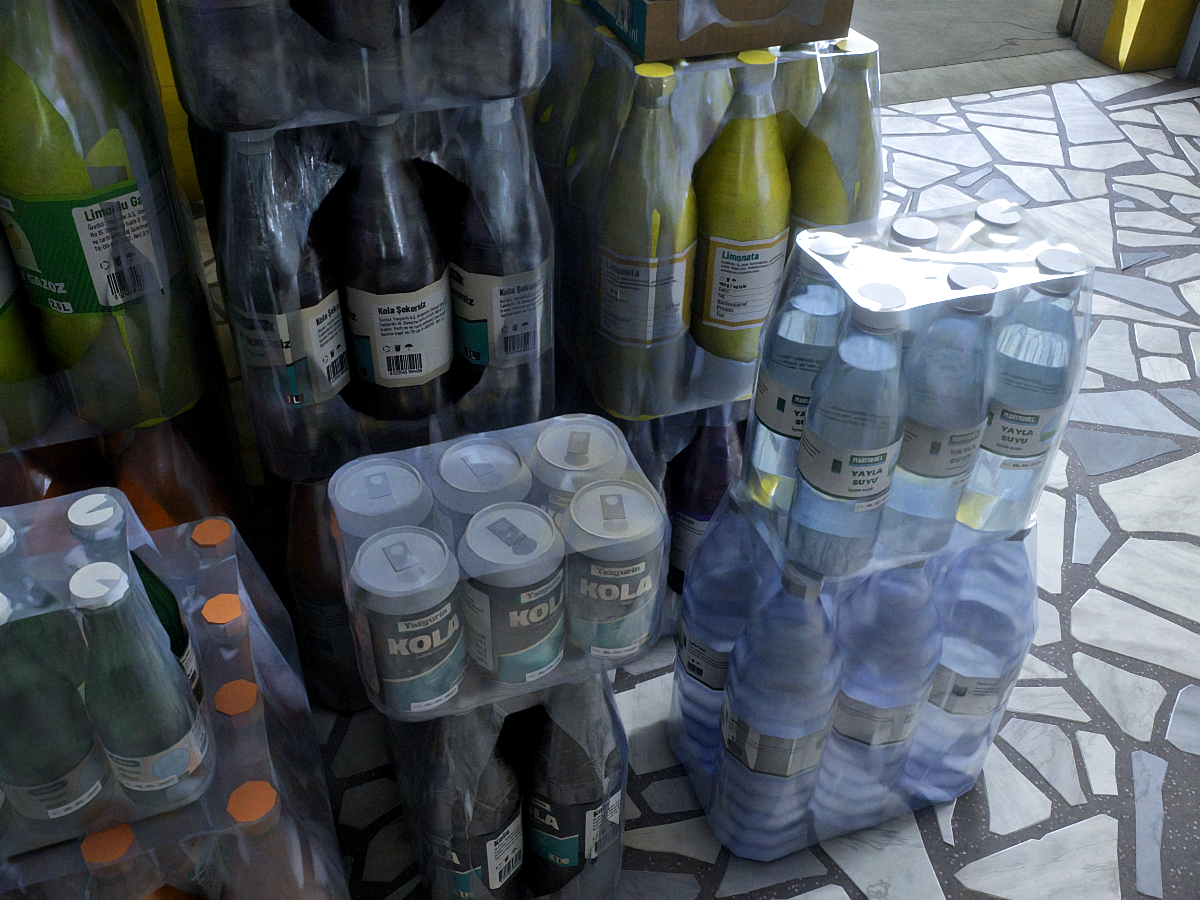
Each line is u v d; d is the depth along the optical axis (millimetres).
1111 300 1698
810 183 904
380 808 1015
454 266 858
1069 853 994
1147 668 1157
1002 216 764
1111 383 1537
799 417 782
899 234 743
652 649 1162
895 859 986
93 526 621
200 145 906
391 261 808
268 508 1312
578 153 915
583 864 890
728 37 835
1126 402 1503
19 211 741
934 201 1931
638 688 1123
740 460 1062
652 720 1094
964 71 2384
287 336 812
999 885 970
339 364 859
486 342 885
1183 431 1458
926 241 739
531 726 827
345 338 874
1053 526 1316
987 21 2623
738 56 840
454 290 874
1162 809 1030
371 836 994
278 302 793
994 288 694
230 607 804
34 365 830
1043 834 1009
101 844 662
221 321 1608
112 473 1051
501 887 869
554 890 918
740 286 918
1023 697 1124
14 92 697
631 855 985
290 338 813
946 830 1009
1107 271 1765
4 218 754
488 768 790
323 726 1081
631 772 1050
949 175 2008
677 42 824
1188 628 1200
